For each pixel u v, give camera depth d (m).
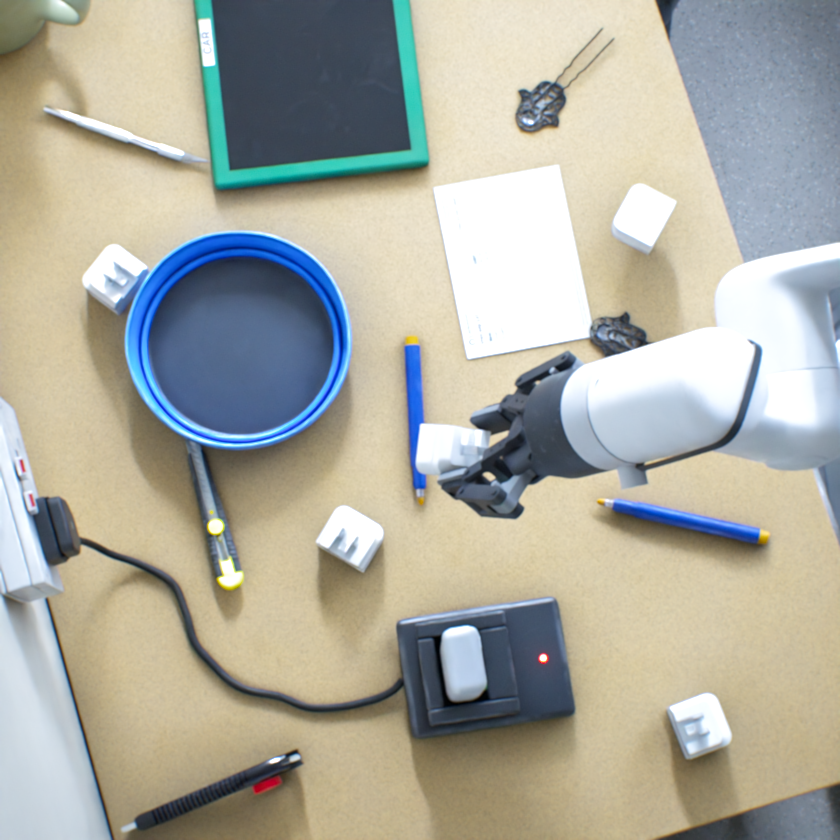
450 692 1.589
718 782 1.715
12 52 1.817
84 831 1.595
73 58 1.816
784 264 1.419
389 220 1.792
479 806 1.713
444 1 1.823
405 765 1.718
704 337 1.378
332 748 1.721
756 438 1.398
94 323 1.778
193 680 1.730
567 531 1.749
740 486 1.754
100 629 1.737
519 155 1.801
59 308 1.780
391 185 1.797
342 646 1.734
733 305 1.434
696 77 2.581
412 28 1.809
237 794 1.715
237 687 1.723
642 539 1.747
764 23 2.591
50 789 1.503
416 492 1.746
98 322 1.778
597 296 1.781
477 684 1.553
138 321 1.761
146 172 1.799
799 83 2.579
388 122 1.793
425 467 1.618
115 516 1.752
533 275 1.782
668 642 1.734
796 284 1.422
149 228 1.791
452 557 1.745
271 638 1.735
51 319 1.779
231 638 1.735
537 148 1.802
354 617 1.738
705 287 1.782
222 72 1.800
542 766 1.718
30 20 1.784
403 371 1.771
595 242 1.788
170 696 1.728
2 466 1.554
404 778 1.716
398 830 1.710
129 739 1.722
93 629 1.737
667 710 1.719
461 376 1.770
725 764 1.718
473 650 1.556
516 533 1.748
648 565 1.744
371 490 1.755
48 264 1.786
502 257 1.785
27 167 1.800
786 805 2.439
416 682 1.709
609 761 1.718
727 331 1.390
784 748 1.720
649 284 1.782
